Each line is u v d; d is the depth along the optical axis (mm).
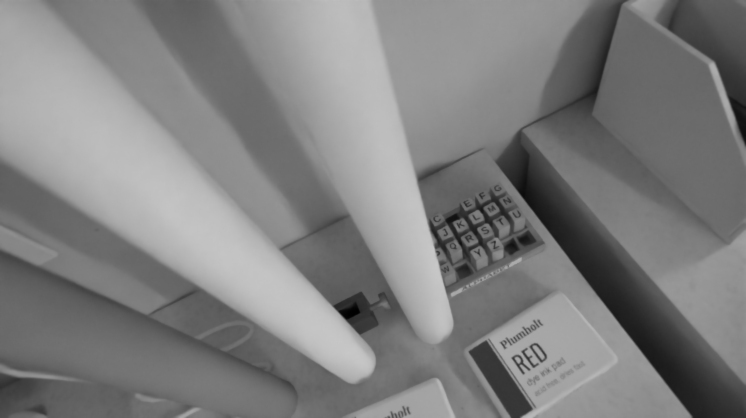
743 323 337
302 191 413
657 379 330
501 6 342
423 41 338
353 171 167
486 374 340
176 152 145
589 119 460
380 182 176
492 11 343
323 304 268
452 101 401
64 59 107
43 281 171
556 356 335
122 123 123
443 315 335
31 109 104
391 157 169
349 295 421
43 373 355
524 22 364
